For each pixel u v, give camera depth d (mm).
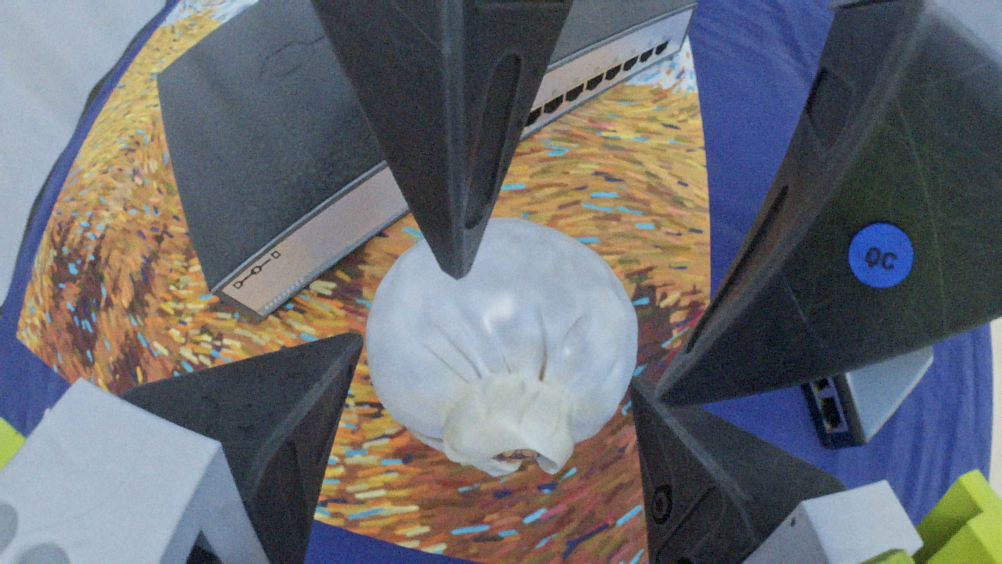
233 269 148
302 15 198
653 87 228
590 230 199
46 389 173
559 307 76
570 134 217
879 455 152
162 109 183
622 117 220
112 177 227
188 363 181
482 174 60
